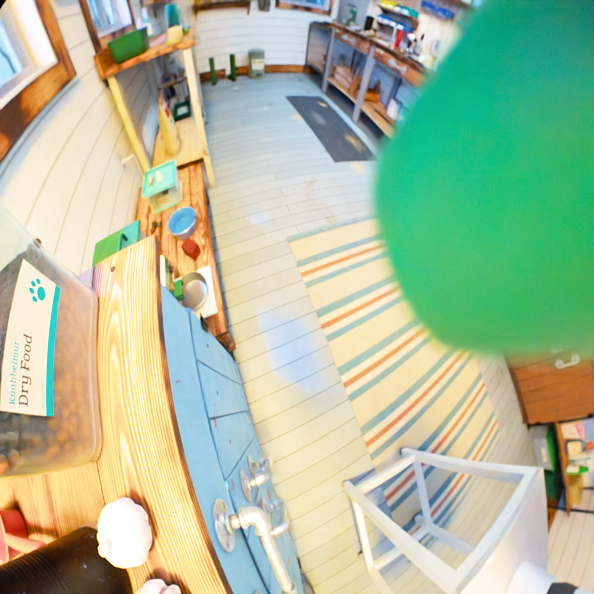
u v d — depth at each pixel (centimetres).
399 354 107.4
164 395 16.6
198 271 77.0
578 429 56.2
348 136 186.5
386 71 176.4
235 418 51.0
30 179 19.9
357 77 172.9
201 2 124.1
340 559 67.1
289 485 78.6
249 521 19.5
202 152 111.5
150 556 10.6
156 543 11.3
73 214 38.4
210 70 194.9
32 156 19.2
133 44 43.9
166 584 9.8
